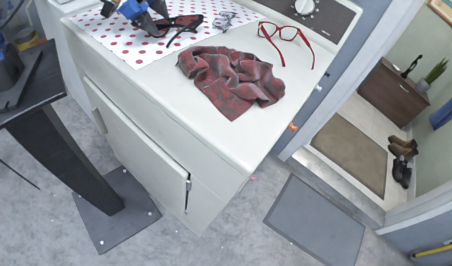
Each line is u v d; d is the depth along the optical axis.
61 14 0.468
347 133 1.586
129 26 0.419
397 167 1.431
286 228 1.115
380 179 1.367
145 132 0.446
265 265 0.974
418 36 1.411
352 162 1.403
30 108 0.244
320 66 0.488
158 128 0.378
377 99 1.911
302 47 0.533
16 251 0.665
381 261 1.063
